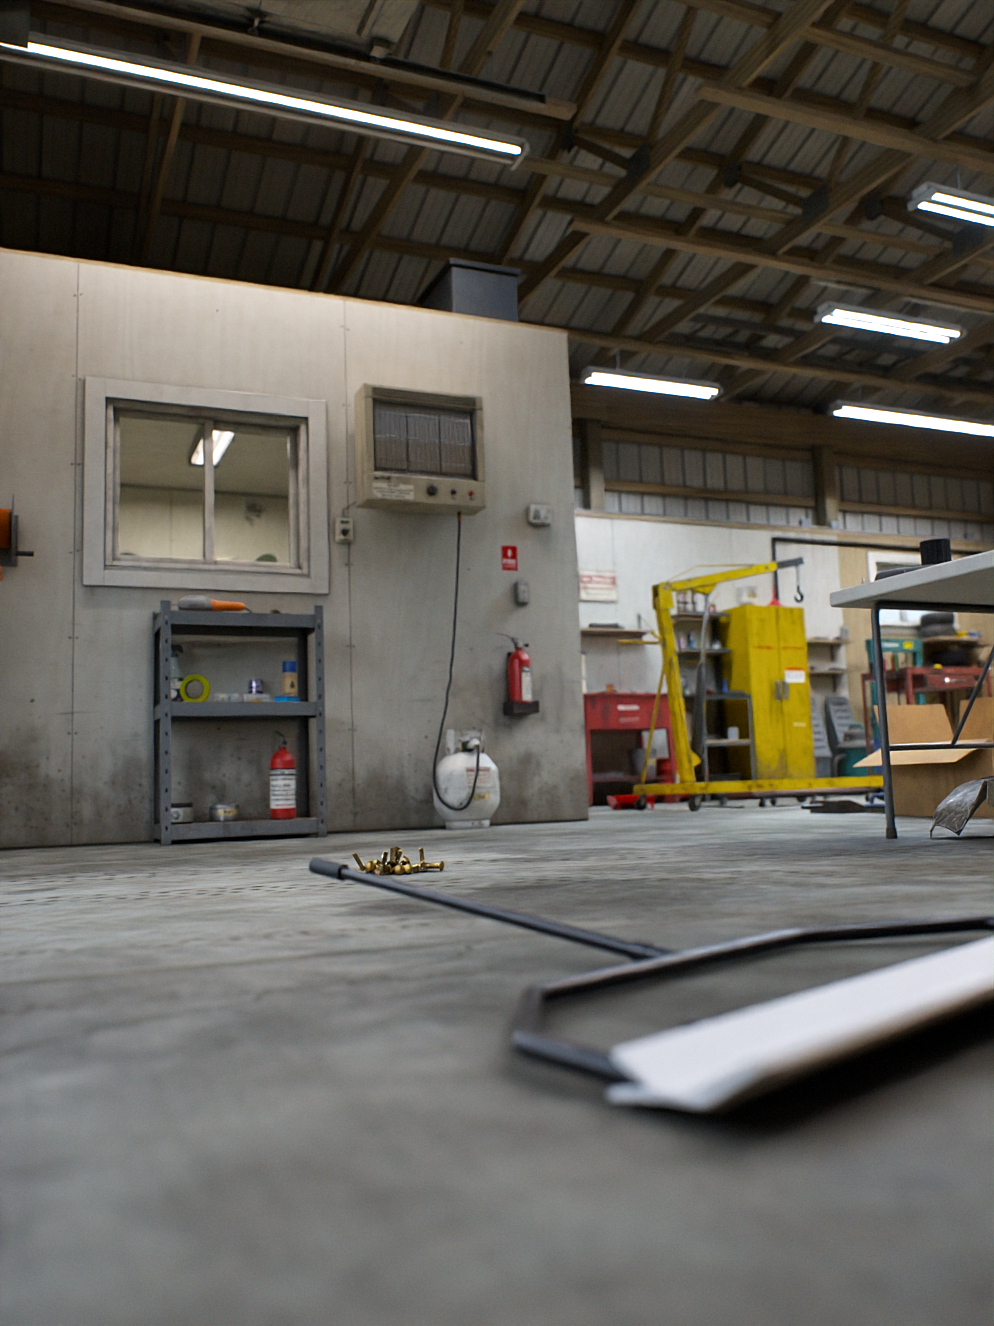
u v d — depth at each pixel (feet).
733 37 22.942
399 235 26.441
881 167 20.842
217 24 15.153
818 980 3.377
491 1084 2.338
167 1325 1.312
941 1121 1.974
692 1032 2.277
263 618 15.443
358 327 17.723
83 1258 1.513
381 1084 2.368
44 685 15.190
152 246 25.524
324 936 4.837
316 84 22.393
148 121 22.134
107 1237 1.584
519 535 18.420
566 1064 2.270
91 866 10.506
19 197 23.680
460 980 3.615
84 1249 1.543
